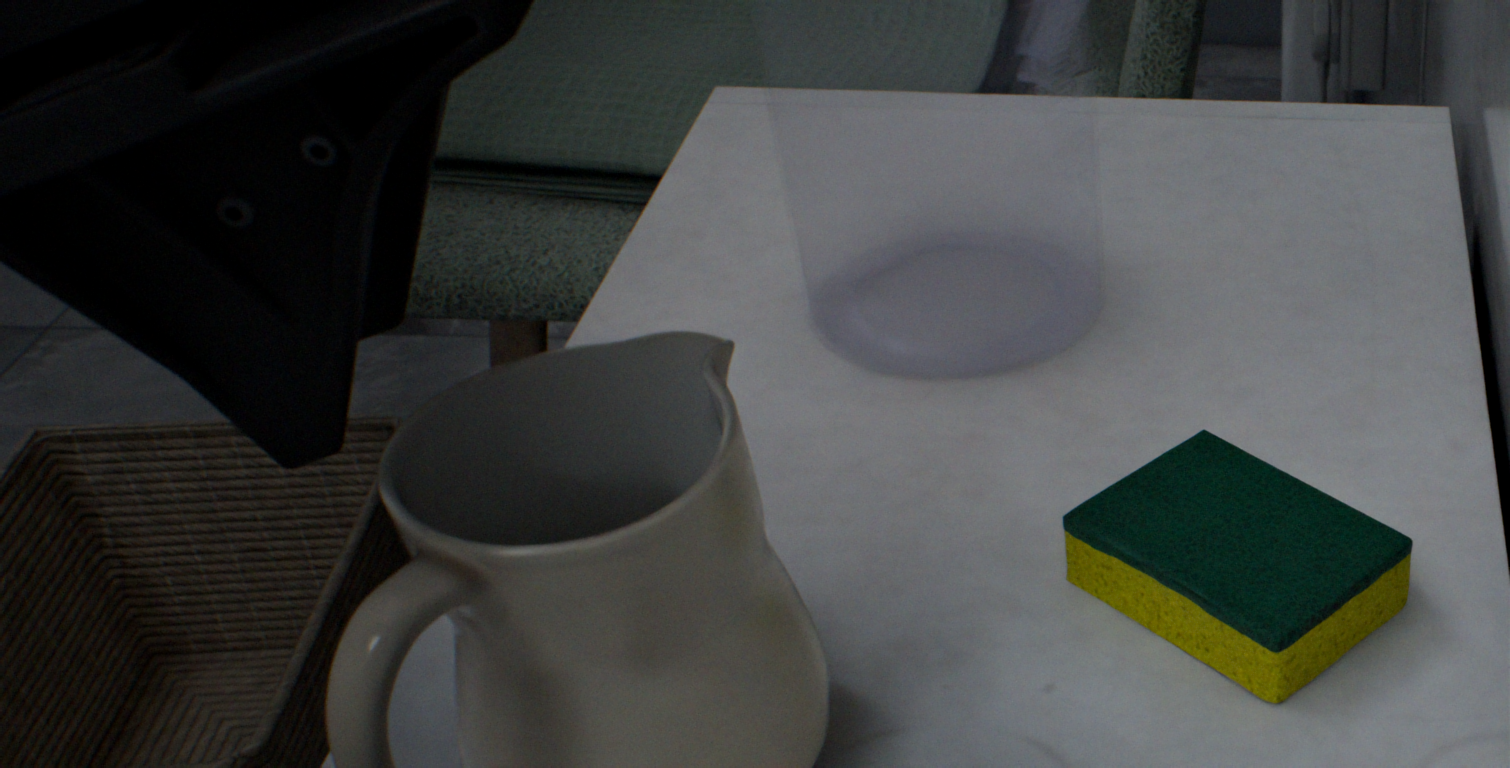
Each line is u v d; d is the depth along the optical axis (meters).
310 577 1.329
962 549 0.537
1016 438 0.581
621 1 1.109
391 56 0.323
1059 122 0.752
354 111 0.323
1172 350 0.625
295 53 0.305
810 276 0.651
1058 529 0.547
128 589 1.310
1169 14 0.892
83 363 1.648
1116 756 0.475
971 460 0.571
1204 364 0.619
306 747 1.082
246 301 0.348
